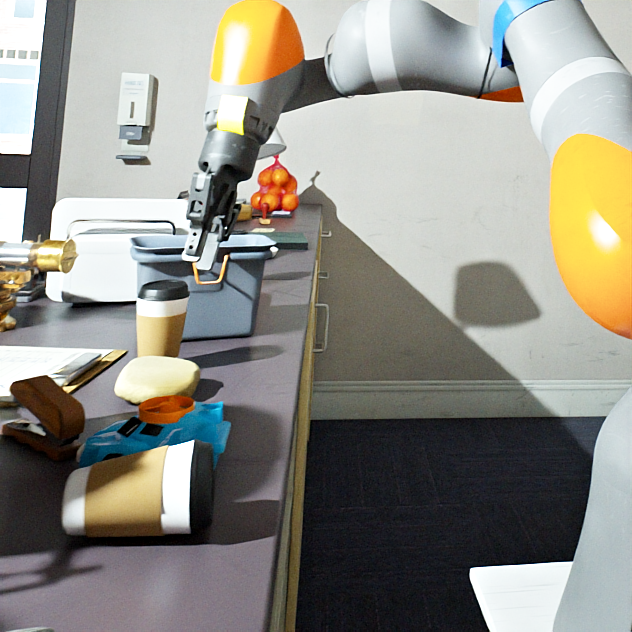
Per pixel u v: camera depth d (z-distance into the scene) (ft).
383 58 3.428
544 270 11.595
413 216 11.405
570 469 9.506
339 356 11.020
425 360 11.188
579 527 8.086
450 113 11.666
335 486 8.800
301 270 5.815
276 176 9.765
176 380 2.953
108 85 10.993
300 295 4.933
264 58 3.524
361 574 7.067
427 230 11.411
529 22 3.114
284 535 4.692
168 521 1.922
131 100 10.691
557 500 8.673
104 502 1.907
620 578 2.145
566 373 11.463
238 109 3.423
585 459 9.823
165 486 1.932
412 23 3.441
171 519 1.921
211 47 11.265
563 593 2.392
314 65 3.913
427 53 3.446
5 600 1.690
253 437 2.636
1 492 2.177
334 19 11.576
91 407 2.853
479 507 8.437
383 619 6.425
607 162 2.388
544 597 2.567
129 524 1.909
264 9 3.623
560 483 9.106
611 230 2.183
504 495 8.744
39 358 3.364
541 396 11.305
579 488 8.995
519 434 10.567
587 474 9.382
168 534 1.989
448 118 11.653
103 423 2.706
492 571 2.709
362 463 9.441
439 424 10.817
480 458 9.726
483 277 11.450
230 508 2.138
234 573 1.827
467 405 11.136
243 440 2.607
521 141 11.776
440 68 3.478
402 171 11.459
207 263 3.323
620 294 2.146
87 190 10.788
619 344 11.630
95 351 3.499
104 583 1.767
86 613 1.656
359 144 11.413
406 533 7.825
